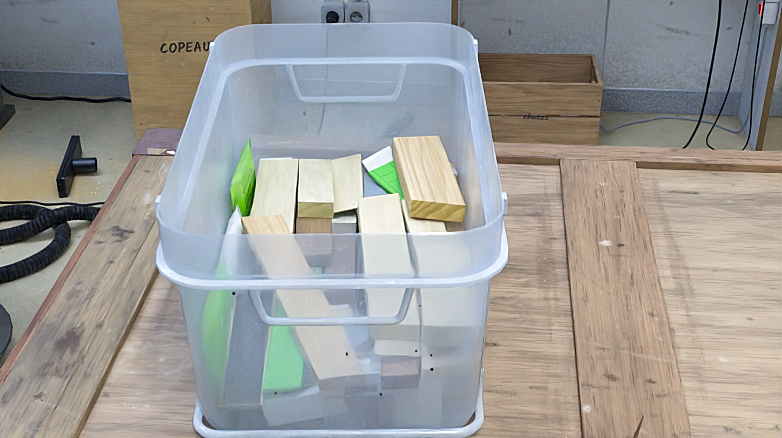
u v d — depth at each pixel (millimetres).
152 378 846
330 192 960
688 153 1131
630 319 891
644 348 859
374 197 945
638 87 3387
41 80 3557
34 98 3538
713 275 958
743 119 3316
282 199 960
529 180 1105
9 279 2653
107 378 847
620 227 1011
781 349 869
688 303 923
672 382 823
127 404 821
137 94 3060
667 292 936
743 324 897
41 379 833
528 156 1130
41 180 3090
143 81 3039
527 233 1019
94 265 965
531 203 1066
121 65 3514
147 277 949
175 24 2948
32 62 3538
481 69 3343
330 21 3267
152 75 3028
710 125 3341
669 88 3379
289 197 963
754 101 3191
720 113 3256
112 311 907
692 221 1034
